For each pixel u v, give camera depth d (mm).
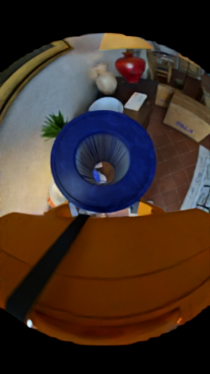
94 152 127
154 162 73
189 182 1101
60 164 73
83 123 69
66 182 75
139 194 76
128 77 367
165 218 50
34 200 565
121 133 70
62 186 76
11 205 392
